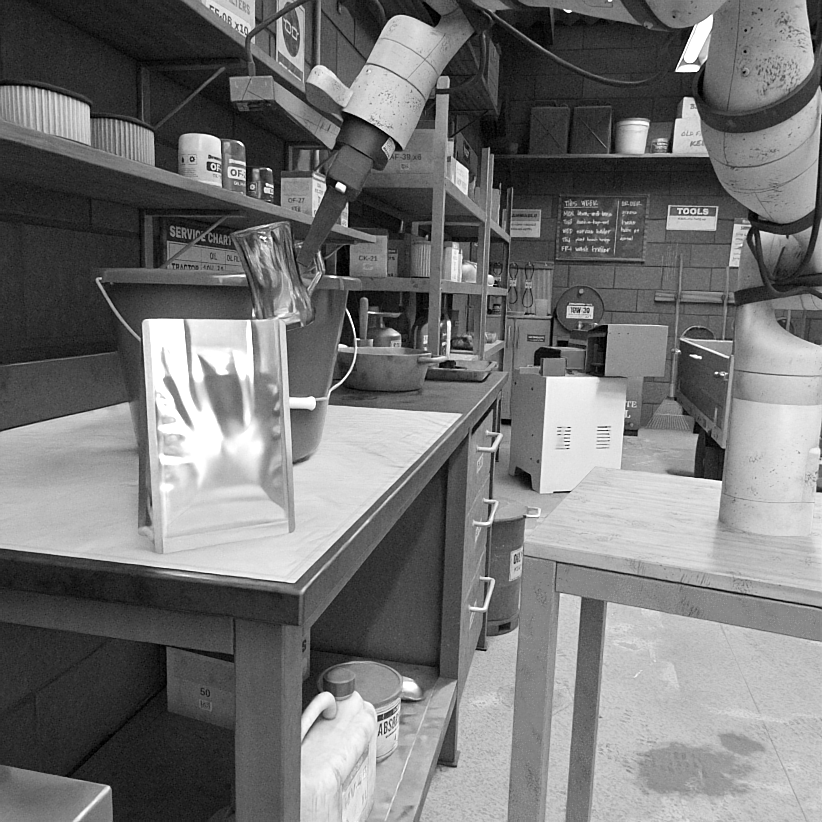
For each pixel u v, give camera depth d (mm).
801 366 777
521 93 6576
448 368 2127
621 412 4358
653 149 6185
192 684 1558
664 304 6571
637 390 6160
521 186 6689
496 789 1716
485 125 6188
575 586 747
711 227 6395
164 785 1357
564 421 4282
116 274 856
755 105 580
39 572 626
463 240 4982
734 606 688
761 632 2583
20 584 632
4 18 1138
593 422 4326
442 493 1771
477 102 4549
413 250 2800
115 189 1217
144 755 1441
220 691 1532
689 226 6432
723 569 698
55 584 624
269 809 640
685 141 6051
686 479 1049
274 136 2150
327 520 751
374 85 721
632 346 4229
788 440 789
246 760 637
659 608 716
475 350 3726
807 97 572
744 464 814
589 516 855
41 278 1254
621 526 821
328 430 1237
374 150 738
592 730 1136
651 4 492
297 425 950
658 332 4253
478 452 1946
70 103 954
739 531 817
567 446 4312
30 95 910
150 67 1469
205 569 611
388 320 3228
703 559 724
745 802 1699
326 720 1239
